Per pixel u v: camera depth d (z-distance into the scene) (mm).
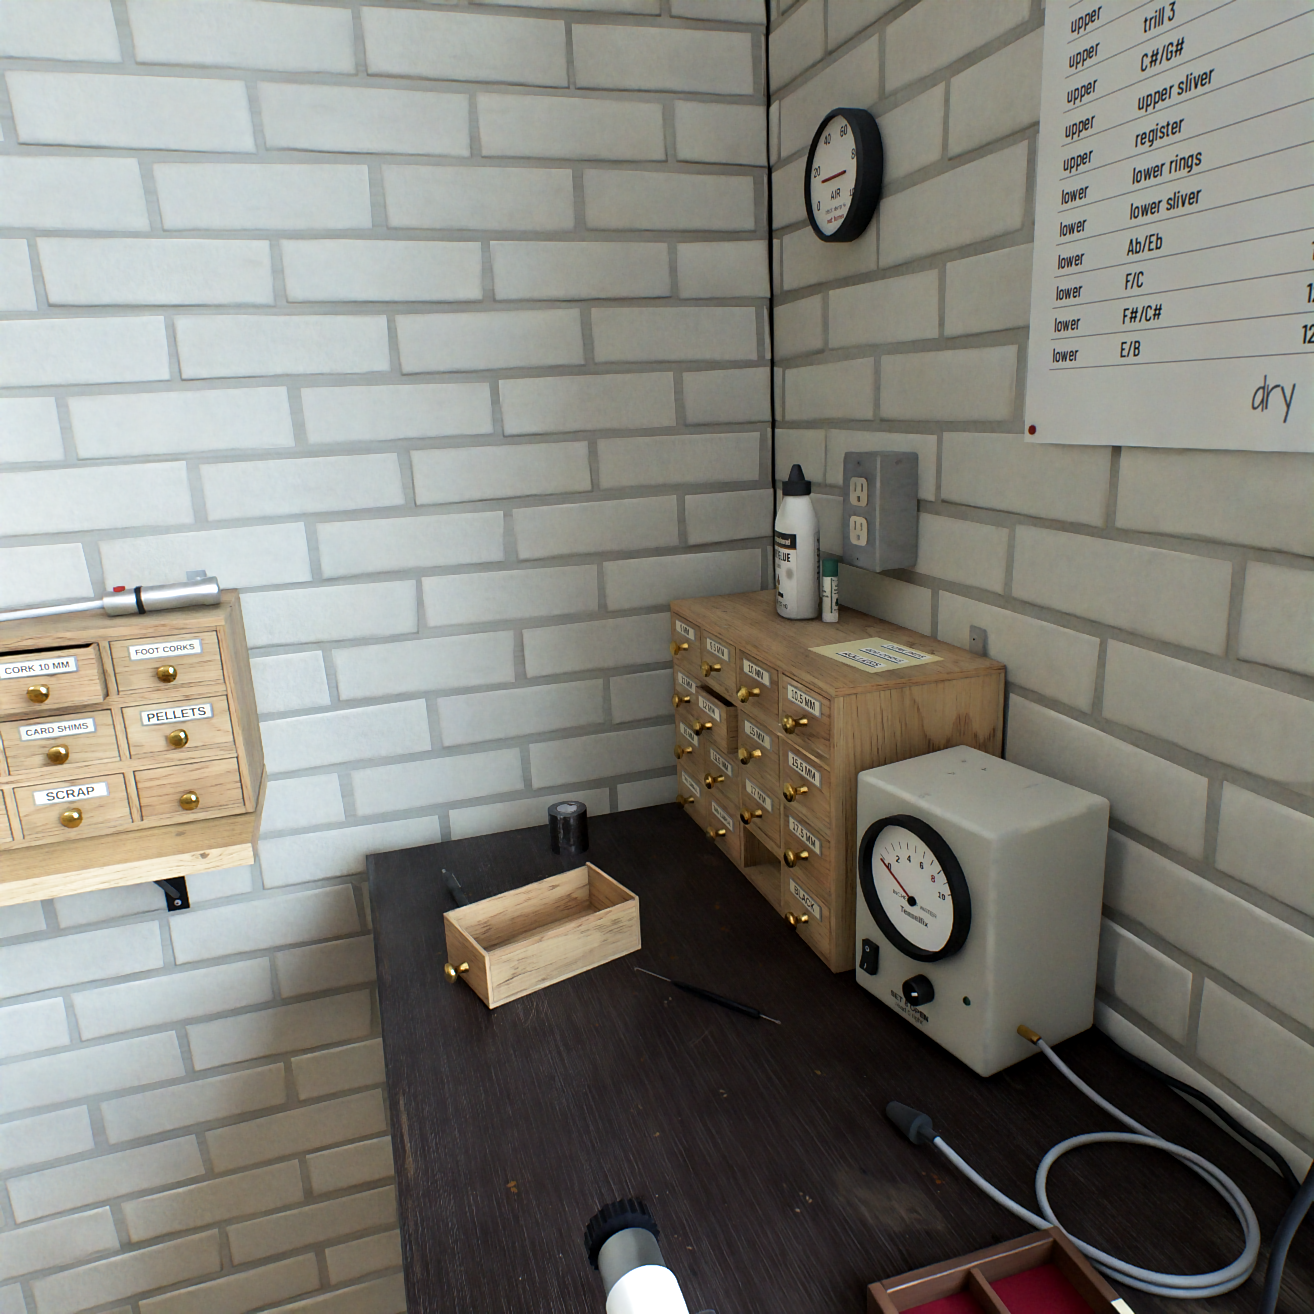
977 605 892
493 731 1231
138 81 965
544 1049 795
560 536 1201
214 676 952
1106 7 669
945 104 853
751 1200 636
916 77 886
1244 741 639
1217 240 609
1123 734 742
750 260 1196
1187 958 708
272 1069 1243
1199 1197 622
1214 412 626
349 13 1009
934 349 911
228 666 954
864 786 794
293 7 992
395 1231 1352
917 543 975
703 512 1250
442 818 1238
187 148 991
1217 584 644
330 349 1074
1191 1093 705
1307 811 603
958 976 729
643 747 1301
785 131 1129
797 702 879
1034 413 785
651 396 1197
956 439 890
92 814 946
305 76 1011
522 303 1128
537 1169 670
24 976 1122
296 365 1067
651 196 1142
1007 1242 570
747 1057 773
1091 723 773
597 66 1092
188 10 965
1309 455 572
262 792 1069
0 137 943
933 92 865
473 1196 649
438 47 1039
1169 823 707
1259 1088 658
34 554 1031
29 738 913
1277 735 615
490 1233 620
